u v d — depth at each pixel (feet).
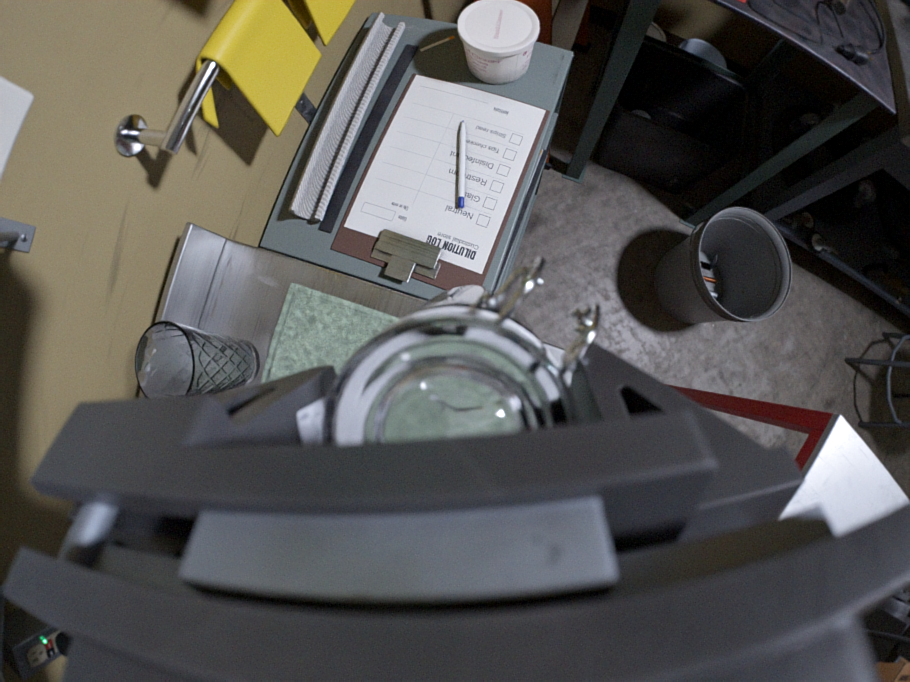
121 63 0.822
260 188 1.856
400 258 1.881
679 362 4.181
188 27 0.987
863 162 1.866
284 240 1.968
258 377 1.495
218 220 1.645
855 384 3.991
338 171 1.877
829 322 4.031
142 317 1.373
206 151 1.393
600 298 4.245
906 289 3.227
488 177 1.890
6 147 0.214
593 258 4.252
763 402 1.991
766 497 0.180
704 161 3.227
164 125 1.124
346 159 1.949
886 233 3.318
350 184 1.936
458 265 1.897
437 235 1.904
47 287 0.886
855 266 3.388
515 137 1.882
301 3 1.223
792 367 4.073
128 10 0.731
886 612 0.794
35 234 0.784
